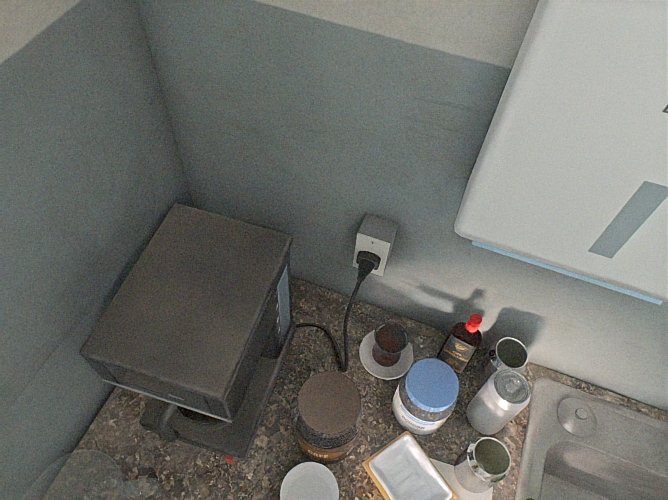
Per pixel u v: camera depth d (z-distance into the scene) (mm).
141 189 829
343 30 600
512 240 571
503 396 808
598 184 474
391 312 1054
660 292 552
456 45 565
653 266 527
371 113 679
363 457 894
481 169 515
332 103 690
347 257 963
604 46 381
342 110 693
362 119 692
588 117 428
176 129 854
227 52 689
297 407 782
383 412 939
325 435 762
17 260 631
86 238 739
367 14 574
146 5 679
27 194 612
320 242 957
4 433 716
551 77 413
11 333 663
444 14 543
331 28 604
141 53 722
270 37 645
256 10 623
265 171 854
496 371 842
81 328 800
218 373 633
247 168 865
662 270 527
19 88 555
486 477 787
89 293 789
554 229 536
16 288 645
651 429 944
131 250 859
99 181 725
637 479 941
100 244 774
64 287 730
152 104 784
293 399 944
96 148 697
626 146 436
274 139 786
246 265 721
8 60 533
